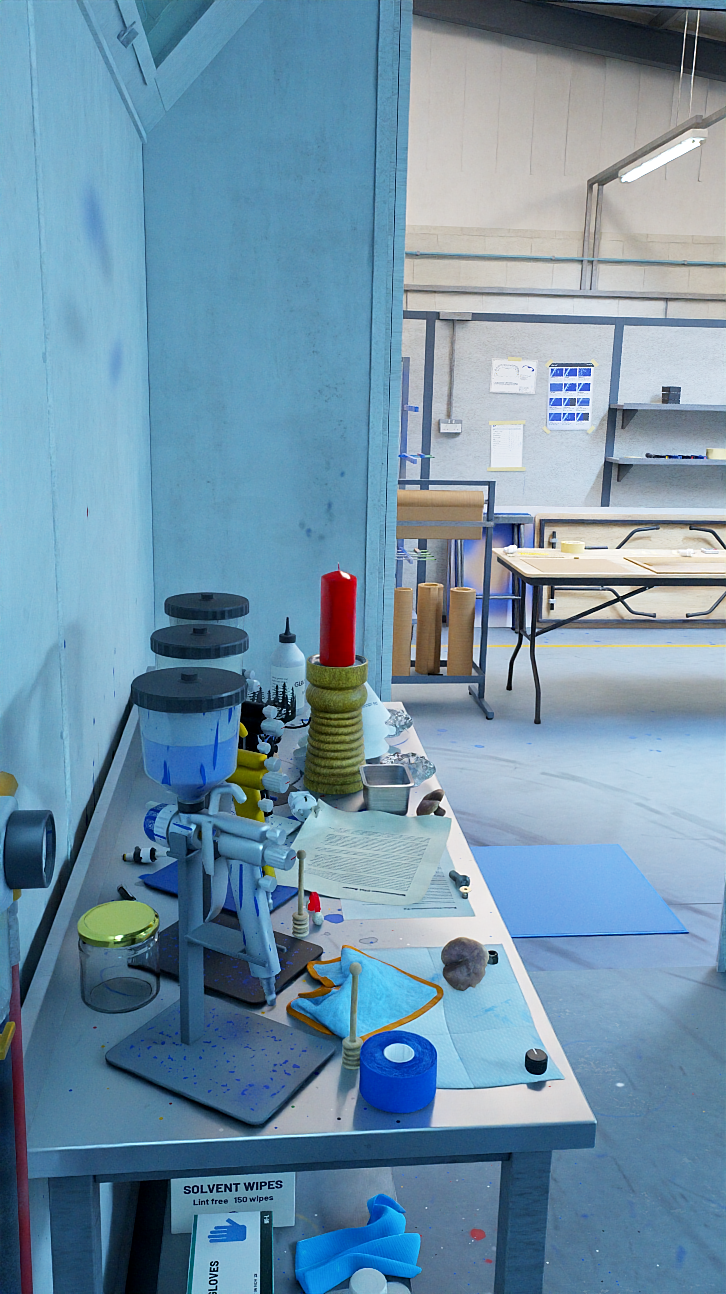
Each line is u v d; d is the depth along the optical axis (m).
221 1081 1.019
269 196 2.343
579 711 5.311
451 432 6.881
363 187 2.358
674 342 6.935
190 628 1.201
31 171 1.137
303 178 2.342
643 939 3.126
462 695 5.535
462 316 6.723
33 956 1.138
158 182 2.314
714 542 7.193
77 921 1.212
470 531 5.084
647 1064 2.551
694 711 5.361
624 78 10.066
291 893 1.394
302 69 2.290
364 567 2.561
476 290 10.218
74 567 1.397
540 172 10.186
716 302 10.528
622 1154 2.251
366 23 2.282
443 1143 0.977
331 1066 1.057
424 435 6.910
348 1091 1.020
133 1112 0.985
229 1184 1.743
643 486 7.142
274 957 1.007
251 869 0.991
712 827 3.941
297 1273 1.666
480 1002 1.170
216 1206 1.750
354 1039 1.051
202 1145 0.952
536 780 4.364
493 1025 1.129
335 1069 1.052
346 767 1.746
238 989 1.173
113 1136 0.954
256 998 1.156
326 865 1.492
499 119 10.027
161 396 2.420
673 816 4.032
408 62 2.380
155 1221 2.043
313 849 1.542
